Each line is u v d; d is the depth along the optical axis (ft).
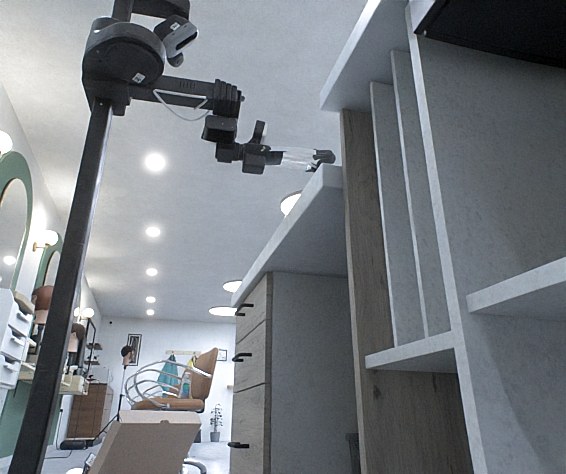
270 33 8.029
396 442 2.043
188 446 5.742
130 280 22.005
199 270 20.520
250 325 4.426
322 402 3.683
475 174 1.730
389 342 2.225
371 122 2.767
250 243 17.380
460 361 1.438
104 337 28.831
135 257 18.940
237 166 12.150
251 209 14.594
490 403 1.371
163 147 11.355
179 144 11.224
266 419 3.519
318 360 3.809
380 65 2.424
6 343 6.524
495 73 2.003
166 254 18.583
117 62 2.905
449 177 1.687
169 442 5.527
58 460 13.821
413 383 2.176
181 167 12.230
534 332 1.518
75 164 12.149
